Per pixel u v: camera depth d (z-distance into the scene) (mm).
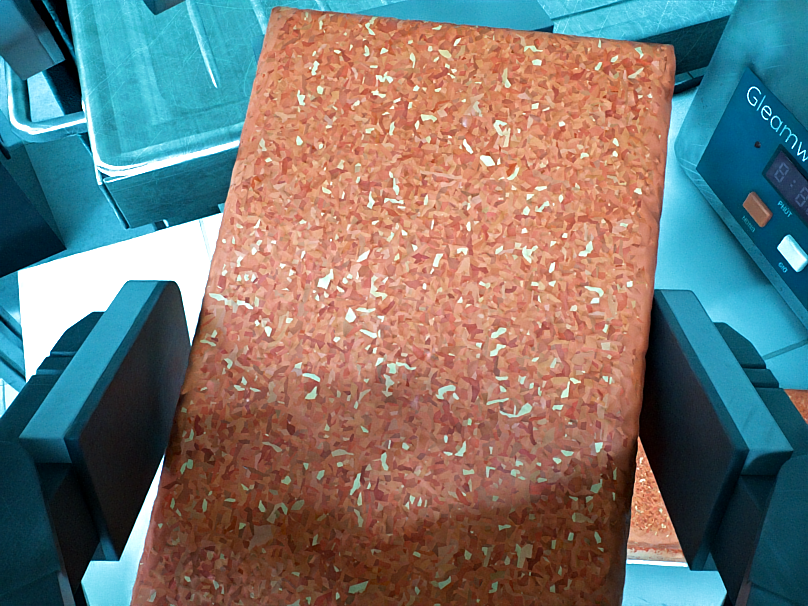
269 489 99
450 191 106
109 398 85
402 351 102
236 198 110
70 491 79
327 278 105
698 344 94
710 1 487
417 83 111
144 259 398
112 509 87
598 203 104
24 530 65
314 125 111
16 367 759
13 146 1385
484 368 100
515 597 93
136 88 446
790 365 358
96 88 444
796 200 330
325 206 108
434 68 111
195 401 103
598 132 106
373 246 105
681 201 417
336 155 109
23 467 72
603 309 100
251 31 485
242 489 99
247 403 102
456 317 102
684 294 105
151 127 427
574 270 102
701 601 299
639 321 100
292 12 117
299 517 97
